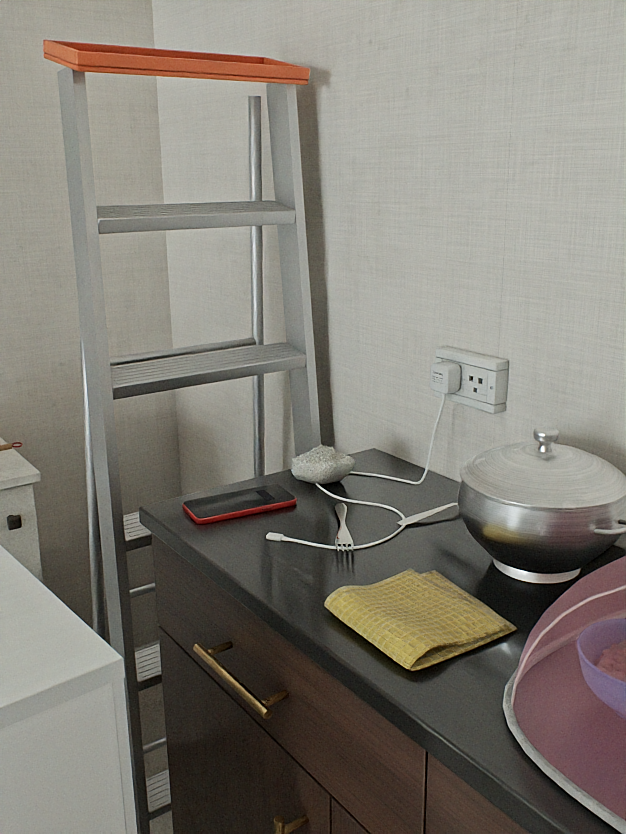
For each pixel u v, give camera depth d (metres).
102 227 1.218
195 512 1.153
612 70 0.955
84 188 1.193
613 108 0.963
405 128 1.251
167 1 1.778
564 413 1.099
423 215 1.252
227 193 1.714
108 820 0.789
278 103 1.384
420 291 1.287
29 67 1.722
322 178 1.441
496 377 1.153
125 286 1.954
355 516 1.157
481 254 1.170
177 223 1.285
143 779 1.414
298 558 1.034
